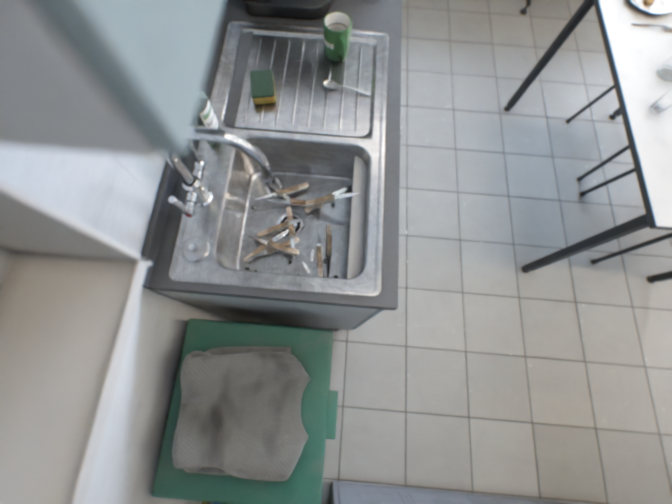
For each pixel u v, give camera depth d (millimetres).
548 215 1800
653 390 1526
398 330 1591
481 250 1728
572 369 1549
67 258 419
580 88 2084
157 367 833
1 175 403
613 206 1824
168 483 784
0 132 190
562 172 1887
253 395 832
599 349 1580
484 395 1506
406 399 1496
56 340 387
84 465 342
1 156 401
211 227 776
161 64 166
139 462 784
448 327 1600
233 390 820
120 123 173
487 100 2041
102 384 373
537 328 1606
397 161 845
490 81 2089
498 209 1805
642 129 1086
